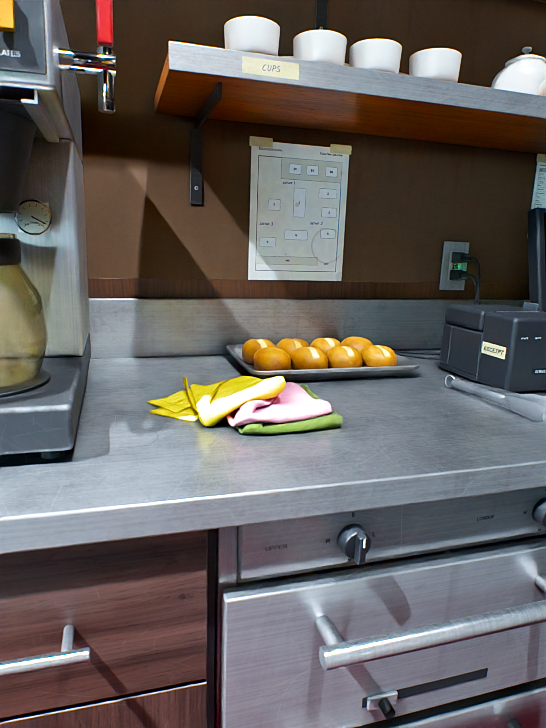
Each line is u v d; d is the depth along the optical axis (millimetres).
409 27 1072
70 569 475
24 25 444
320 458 583
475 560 612
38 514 444
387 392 861
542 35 1160
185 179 1017
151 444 606
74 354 747
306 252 1120
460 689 657
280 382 699
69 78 642
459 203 1199
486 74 1144
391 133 1077
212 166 1026
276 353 919
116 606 497
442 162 1163
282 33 1005
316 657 577
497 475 579
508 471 583
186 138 1000
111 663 510
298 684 579
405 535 580
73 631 483
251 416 637
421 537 587
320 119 981
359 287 1176
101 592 489
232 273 1087
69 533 454
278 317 1123
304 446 616
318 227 1115
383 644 525
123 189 990
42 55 453
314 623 565
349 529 546
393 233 1169
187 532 500
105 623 498
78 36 910
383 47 824
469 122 959
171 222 1029
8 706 489
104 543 478
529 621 574
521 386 869
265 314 1113
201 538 506
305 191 1089
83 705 514
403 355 1158
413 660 621
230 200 1051
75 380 630
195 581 515
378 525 566
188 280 1064
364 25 1045
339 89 793
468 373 955
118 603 497
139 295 1044
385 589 582
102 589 489
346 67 789
